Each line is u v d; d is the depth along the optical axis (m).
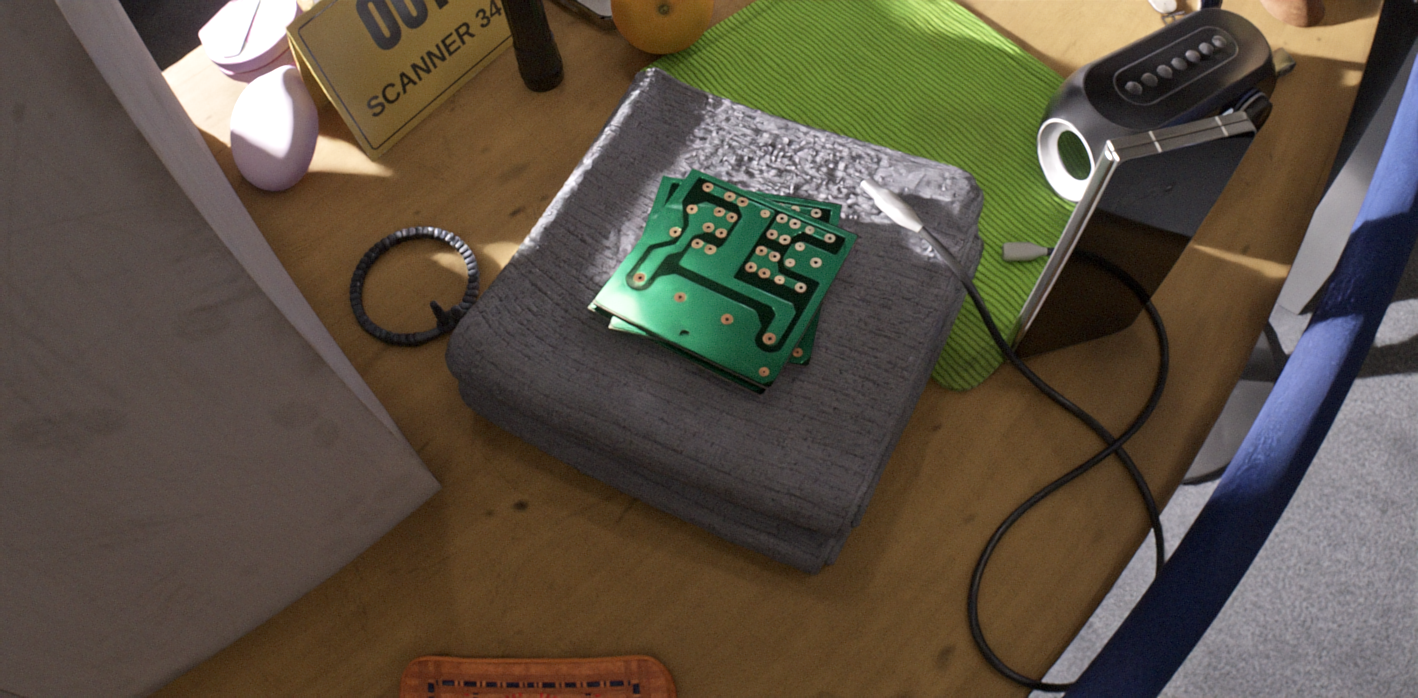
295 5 0.588
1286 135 0.473
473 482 0.388
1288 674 0.665
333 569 0.348
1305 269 1.000
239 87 0.608
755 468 0.332
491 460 0.397
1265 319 0.389
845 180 0.444
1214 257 0.424
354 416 0.312
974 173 0.488
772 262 0.402
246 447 0.274
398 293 0.473
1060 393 0.387
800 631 0.320
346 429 0.311
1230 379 0.370
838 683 0.299
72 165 0.190
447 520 0.373
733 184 0.447
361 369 0.438
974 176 0.487
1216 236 0.433
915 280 0.398
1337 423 0.904
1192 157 0.302
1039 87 0.527
